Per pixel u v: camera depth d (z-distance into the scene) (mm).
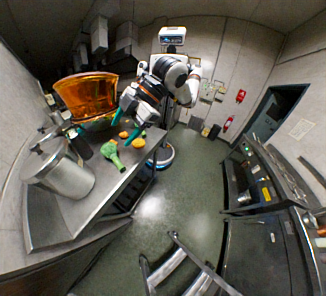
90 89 158
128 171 237
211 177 1119
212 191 925
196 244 413
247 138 705
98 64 1444
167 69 94
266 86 565
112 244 359
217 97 1508
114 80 215
